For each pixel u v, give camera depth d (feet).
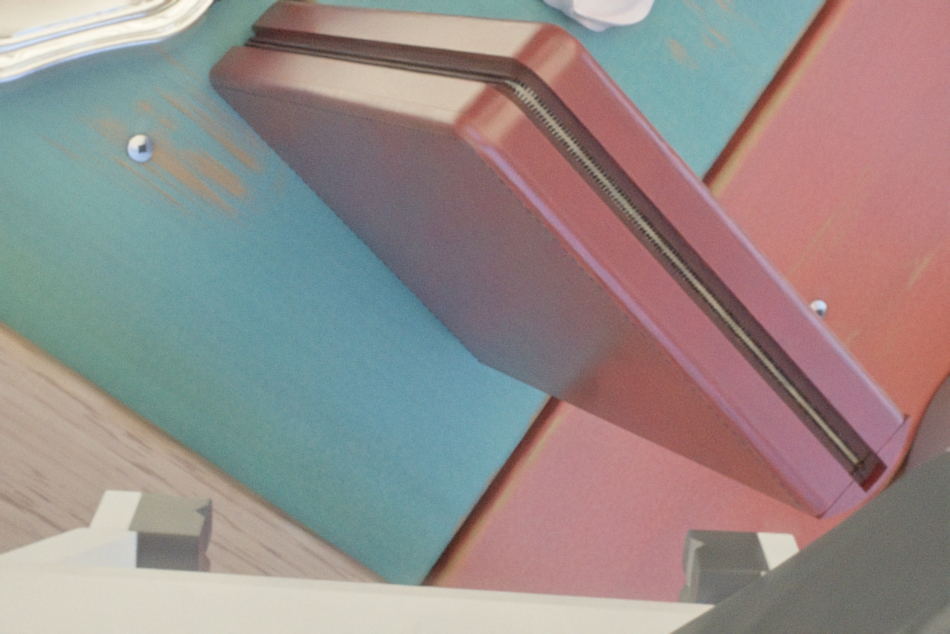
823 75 2.309
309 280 2.107
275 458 2.131
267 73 1.844
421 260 1.937
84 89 1.974
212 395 2.089
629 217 1.486
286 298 2.101
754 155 2.293
